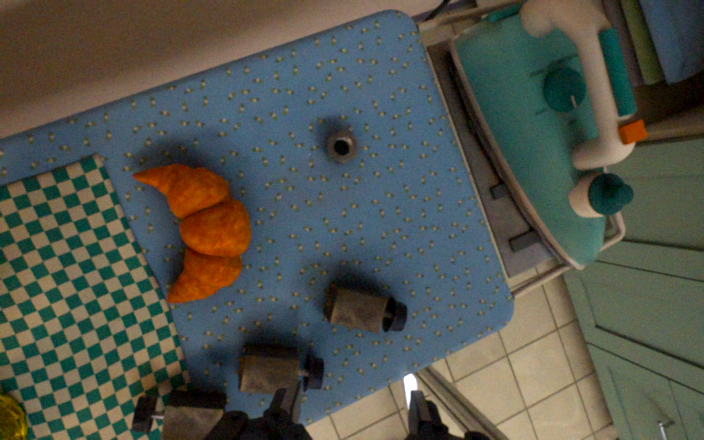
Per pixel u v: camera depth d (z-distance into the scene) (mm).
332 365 482
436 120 495
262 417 230
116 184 431
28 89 803
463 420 913
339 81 471
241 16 851
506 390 1538
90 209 426
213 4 755
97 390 435
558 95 432
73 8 604
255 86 454
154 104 435
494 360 1525
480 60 454
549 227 506
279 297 468
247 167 455
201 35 867
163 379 446
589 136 453
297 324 473
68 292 426
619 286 1220
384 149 484
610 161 409
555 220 490
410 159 491
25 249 417
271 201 462
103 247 430
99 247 429
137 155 434
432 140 495
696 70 936
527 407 1560
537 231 526
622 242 1146
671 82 953
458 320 510
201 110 444
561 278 1564
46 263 421
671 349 1143
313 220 472
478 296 514
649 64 973
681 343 1104
